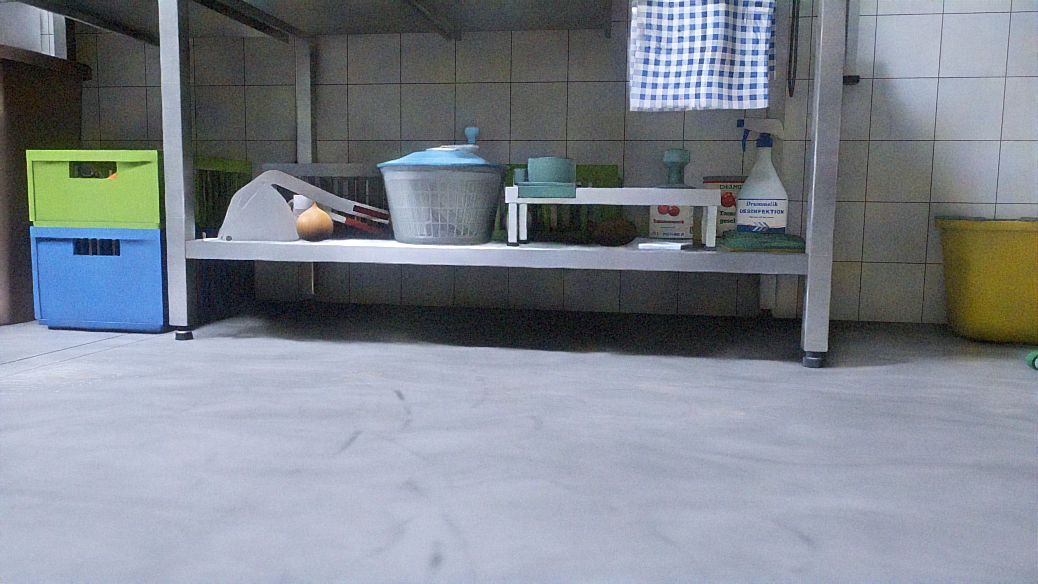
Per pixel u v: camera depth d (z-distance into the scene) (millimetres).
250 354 1492
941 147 1984
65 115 1911
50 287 1733
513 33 2124
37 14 2313
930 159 1991
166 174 1595
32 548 649
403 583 598
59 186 1704
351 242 1634
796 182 2048
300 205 1793
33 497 760
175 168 1590
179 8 1561
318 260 1565
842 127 2016
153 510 732
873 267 2039
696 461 896
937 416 1109
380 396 1180
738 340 1729
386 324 1889
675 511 748
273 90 2248
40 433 969
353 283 2269
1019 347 1689
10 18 2217
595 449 936
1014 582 613
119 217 1689
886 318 2047
